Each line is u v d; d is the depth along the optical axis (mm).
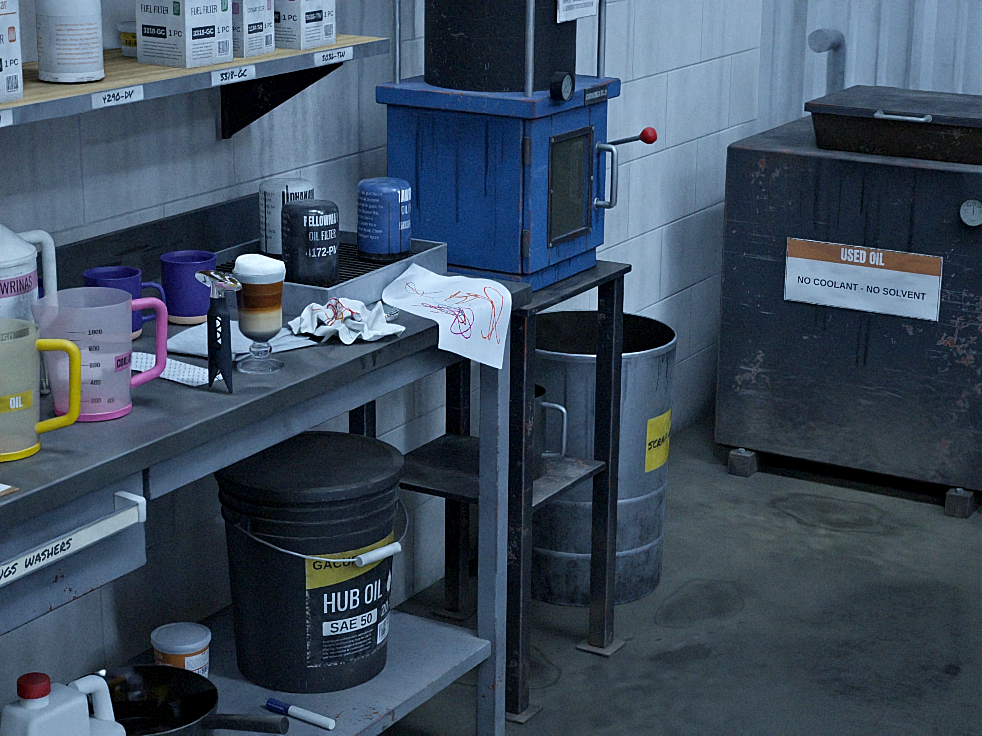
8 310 2777
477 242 3699
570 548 4341
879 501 5054
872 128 4892
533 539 4377
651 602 4413
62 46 2863
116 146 3350
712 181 5524
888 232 4894
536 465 3917
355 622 3362
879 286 4935
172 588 3667
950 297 4854
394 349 3083
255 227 3668
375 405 3895
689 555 4685
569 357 4209
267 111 3513
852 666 4103
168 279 3132
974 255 4799
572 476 3954
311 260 3210
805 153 4960
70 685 2818
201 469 2759
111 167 3347
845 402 5058
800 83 5629
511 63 3625
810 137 5151
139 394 2797
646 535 4388
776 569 4607
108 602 3512
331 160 3905
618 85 3826
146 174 3428
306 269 3214
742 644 4202
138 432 2634
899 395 4980
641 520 4364
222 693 3375
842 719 3869
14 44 2718
